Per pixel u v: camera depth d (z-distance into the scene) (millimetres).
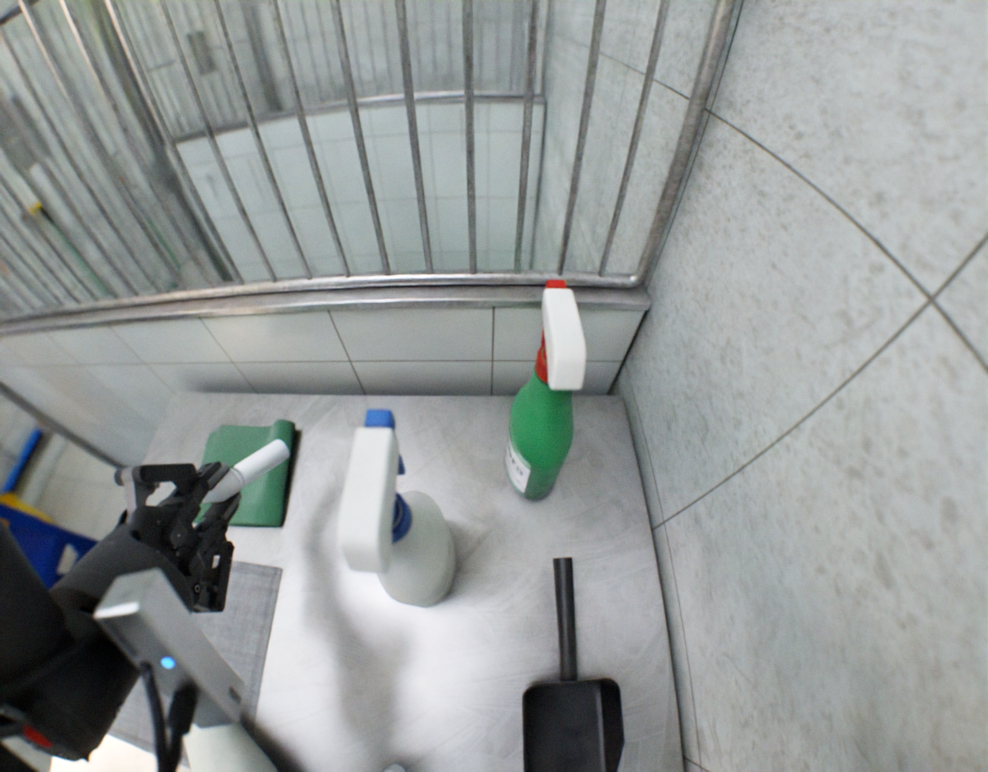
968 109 69
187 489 228
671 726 259
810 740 128
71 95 193
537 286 413
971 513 81
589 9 517
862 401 142
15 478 1071
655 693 281
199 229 1293
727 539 253
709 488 287
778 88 173
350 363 493
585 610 336
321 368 502
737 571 234
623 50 408
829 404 165
